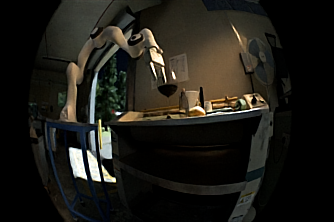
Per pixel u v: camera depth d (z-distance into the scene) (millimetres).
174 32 1227
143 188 1054
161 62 569
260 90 557
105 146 4153
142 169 685
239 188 239
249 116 225
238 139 464
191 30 1075
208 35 941
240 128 440
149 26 1545
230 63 799
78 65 579
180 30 1172
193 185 388
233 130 470
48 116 2211
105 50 2565
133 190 924
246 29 570
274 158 223
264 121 242
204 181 436
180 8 1177
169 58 1251
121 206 855
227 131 495
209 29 926
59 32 937
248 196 208
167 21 1313
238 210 218
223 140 525
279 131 217
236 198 294
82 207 466
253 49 393
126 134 969
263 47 423
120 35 611
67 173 930
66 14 635
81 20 1335
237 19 630
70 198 434
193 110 402
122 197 844
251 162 268
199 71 1018
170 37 1262
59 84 2975
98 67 3225
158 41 1385
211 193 327
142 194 1021
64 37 1351
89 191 881
